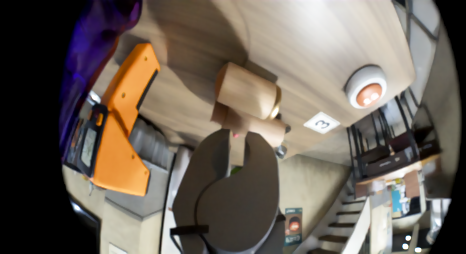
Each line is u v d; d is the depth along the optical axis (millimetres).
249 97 129
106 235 282
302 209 2130
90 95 176
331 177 2771
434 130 244
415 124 431
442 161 183
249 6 91
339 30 95
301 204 2166
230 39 117
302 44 115
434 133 245
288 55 127
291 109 199
